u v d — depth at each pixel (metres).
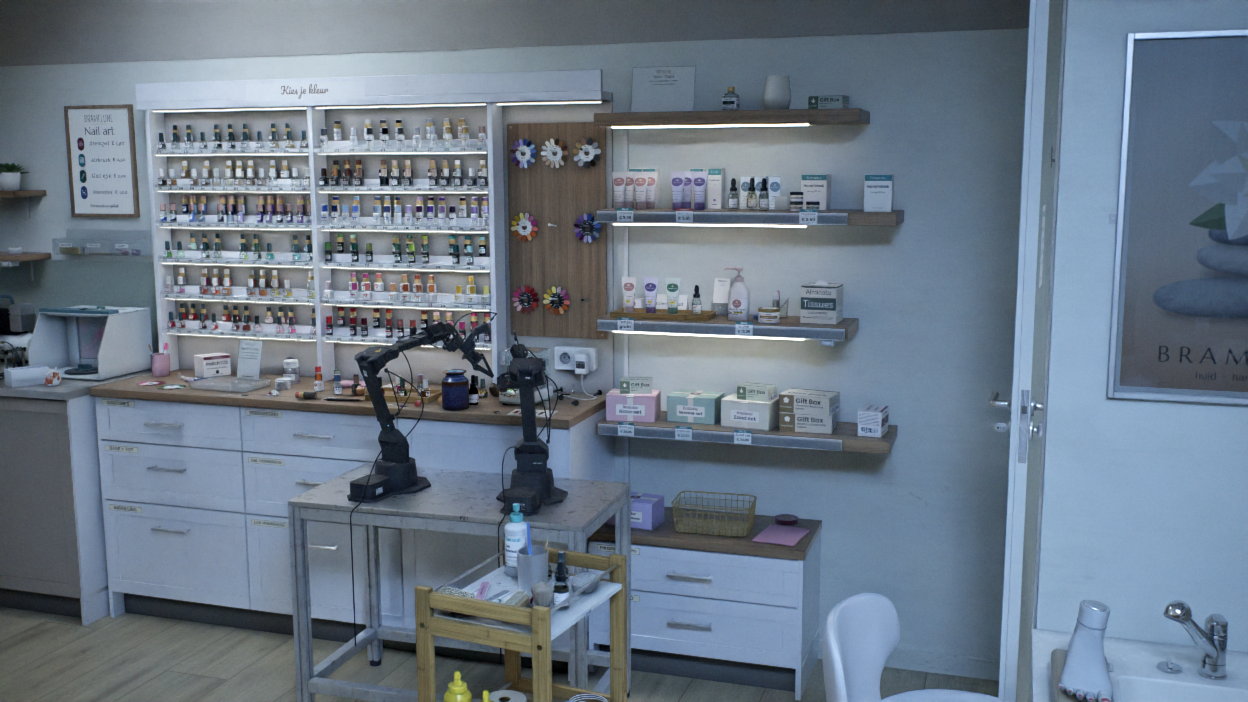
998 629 3.965
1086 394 2.730
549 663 2.360
